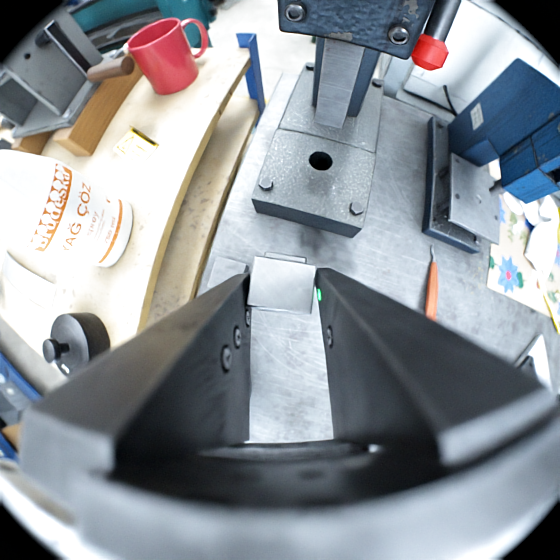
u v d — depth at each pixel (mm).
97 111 225
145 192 247
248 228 288
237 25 1305
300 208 241
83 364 195
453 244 266
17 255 257
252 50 248
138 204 246
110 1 211
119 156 254
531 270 261
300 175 244
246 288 99
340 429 60
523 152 117
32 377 1180
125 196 248
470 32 137
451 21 52
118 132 258
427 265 275
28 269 253
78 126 208
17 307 251
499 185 168
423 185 282
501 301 264
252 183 292
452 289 271
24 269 235
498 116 144
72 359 196
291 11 59
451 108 280
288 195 243
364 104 247
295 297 96
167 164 248
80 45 142
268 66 1238
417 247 277
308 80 254
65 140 205
